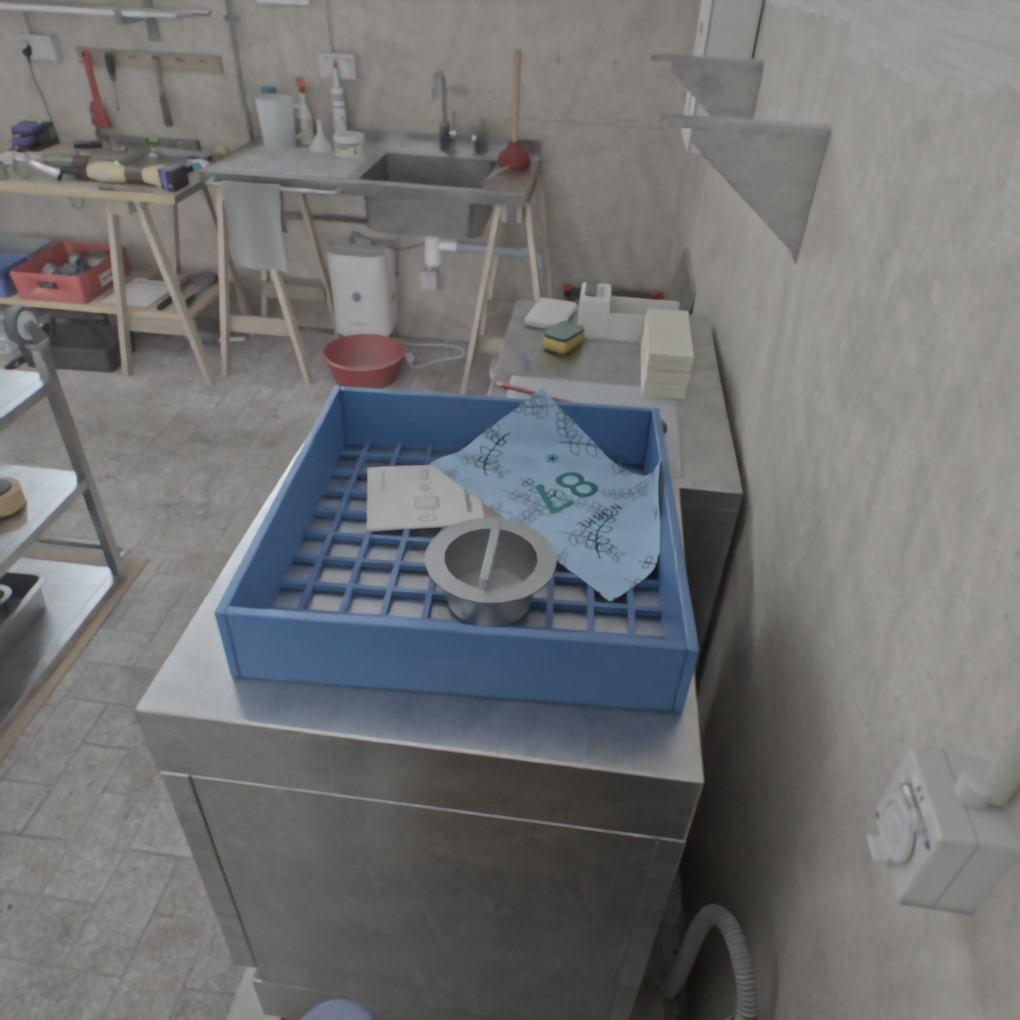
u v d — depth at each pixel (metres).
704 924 1.081
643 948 1.003
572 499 1.137
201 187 3.029
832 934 0.823
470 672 0.834
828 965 0.825
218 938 1.565
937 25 0.802
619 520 1.101
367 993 1.193
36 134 3.277
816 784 0.918
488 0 2.972
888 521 0.790
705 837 1.490
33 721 1.961
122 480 2.794
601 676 0.824
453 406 1.199
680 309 2.540
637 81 3.073
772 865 1.055
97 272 3.339
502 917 0.999
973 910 0.564
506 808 0.852
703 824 1.520
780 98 1.510
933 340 0.730
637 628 0.951
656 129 3.166
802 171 1.179
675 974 1.195
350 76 3.138
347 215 3.526
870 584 0.819
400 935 1.064
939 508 0.684
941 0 0.799
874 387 0.866
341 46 3.125
